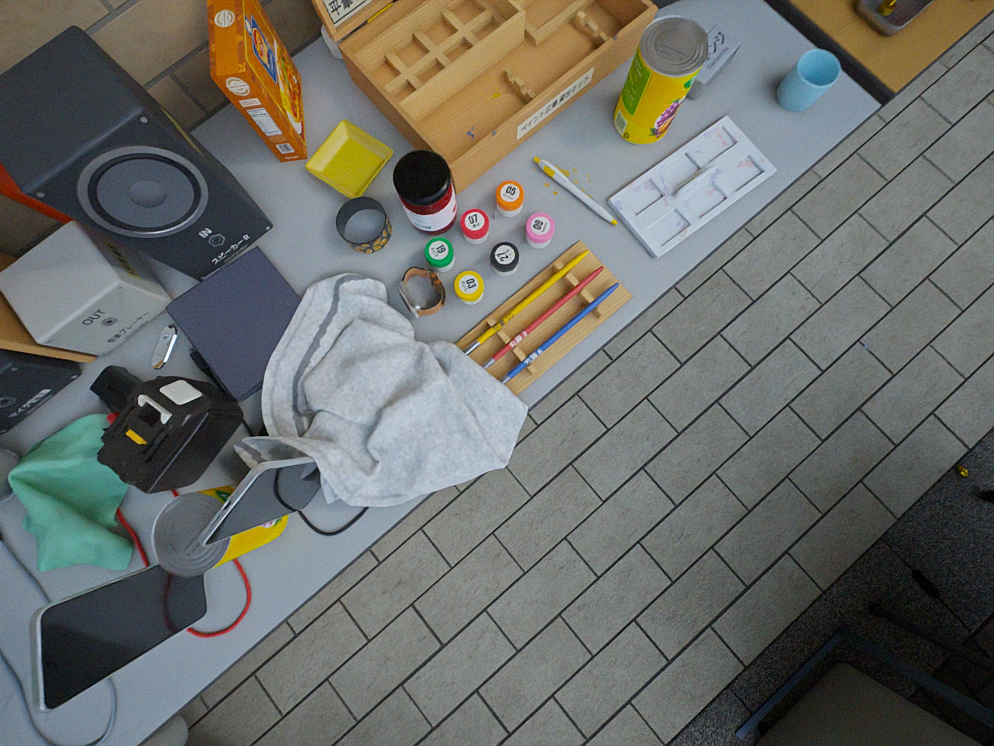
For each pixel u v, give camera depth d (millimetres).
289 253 506
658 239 495
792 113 518
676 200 497
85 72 324
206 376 487
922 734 819
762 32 535
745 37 535
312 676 1085
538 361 475
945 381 1159
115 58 450
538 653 1082
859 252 1217
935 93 1283
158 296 472
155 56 471
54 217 435
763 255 1221
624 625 1087
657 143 516
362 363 446
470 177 501
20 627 451
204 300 476
